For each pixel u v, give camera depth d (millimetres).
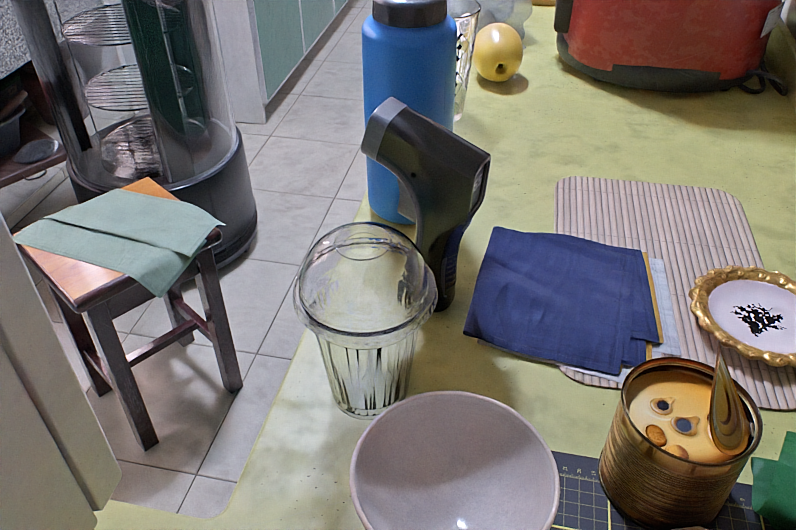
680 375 461
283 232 1953
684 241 688
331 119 2479
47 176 2121
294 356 576
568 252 654
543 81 984
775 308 604
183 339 1592
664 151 829
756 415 422
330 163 2243
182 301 1513
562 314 589
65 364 358
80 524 390
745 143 843
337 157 2272
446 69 612
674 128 874
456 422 474
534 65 1028
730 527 450
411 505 455
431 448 475
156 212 1272
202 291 1311
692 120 890
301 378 556
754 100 932
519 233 672
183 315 1507
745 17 865
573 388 545
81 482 392
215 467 1355
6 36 1862
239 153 1722
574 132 868
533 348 569
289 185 2143
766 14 878
